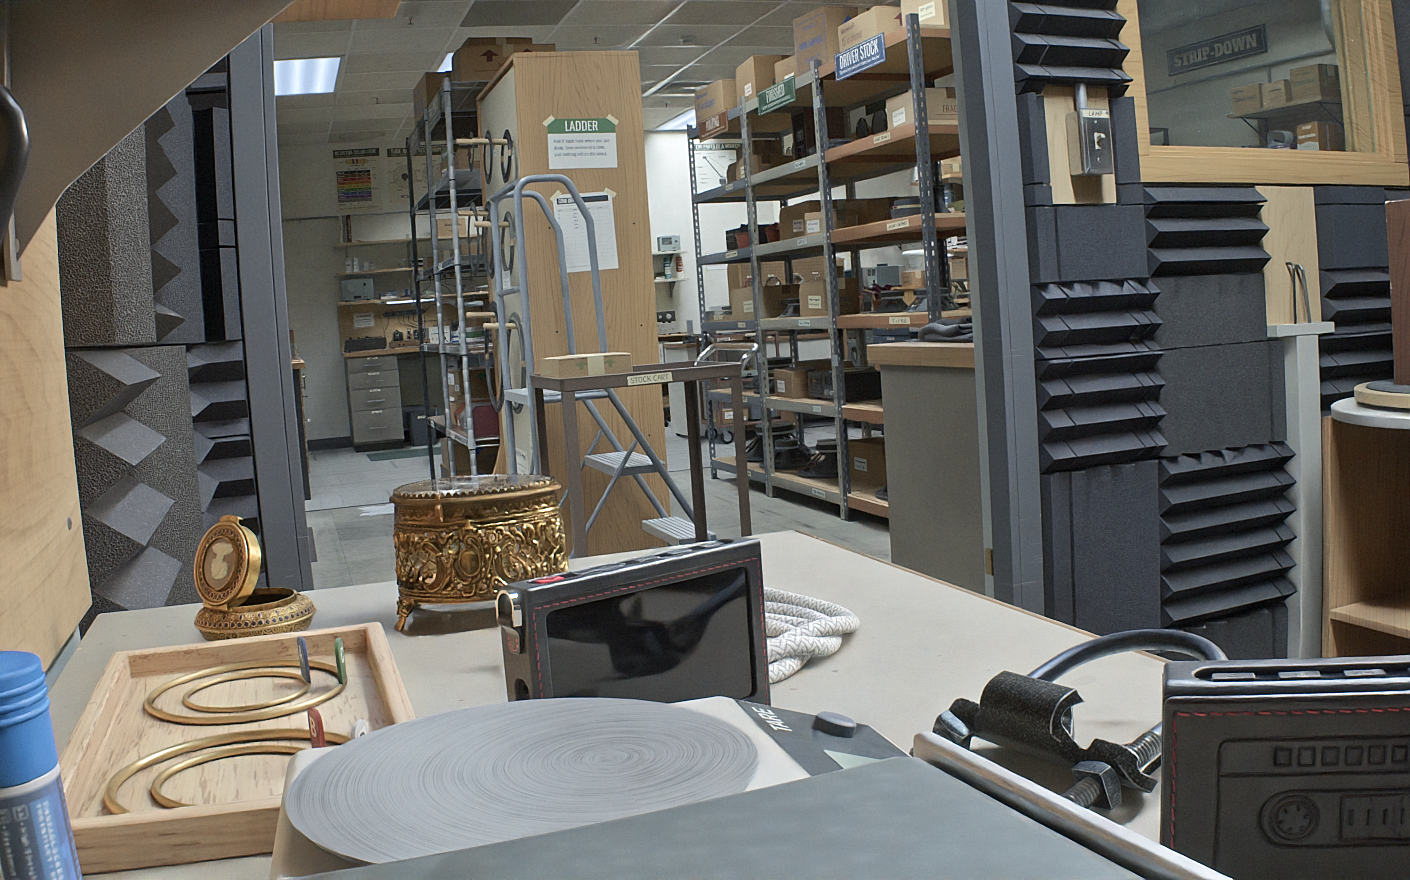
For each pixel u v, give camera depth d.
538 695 0.400
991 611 0.591
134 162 0.852
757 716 0.360
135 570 0.834
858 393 5.751
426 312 11.234
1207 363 2.044
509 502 0.629
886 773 0.149
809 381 6.114
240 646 0.557
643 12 7.107
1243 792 0.247
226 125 1.516
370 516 6.771
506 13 6.835
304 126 9.844
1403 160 2.217
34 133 0.544
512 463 4.341
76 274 0.709
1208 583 2.044
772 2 7.066
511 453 4.338
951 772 0.151
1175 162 2.019
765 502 6.361
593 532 4.524
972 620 0.577
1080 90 1.927
